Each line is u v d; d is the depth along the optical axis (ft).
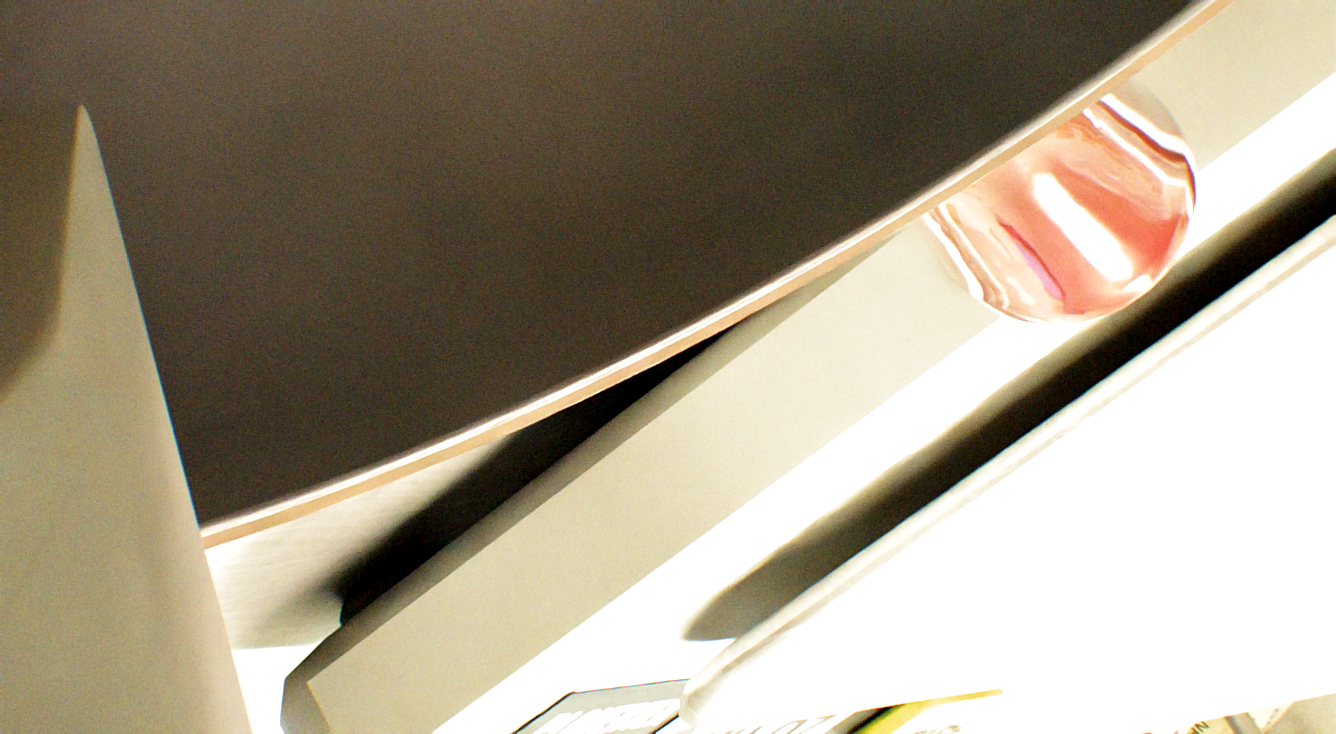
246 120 0.894
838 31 0.914
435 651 1.505
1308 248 1.302
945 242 1.068
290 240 0.895
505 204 0.912
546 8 0.917
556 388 0.903
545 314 0.908
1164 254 1.146
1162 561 1.675
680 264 0.913
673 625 1.467
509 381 0.901
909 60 0.910
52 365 0.376
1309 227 1.399
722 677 1.442
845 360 1.395
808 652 1.439
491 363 0.902
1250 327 1.318
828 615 1.416
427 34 0.911
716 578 1.441
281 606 1.551
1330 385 1.490
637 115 0.918
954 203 0.996
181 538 0.479
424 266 0.904
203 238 0.885
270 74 0.898
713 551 1.431
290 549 1.481
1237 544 1.743
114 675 0.400
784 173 0.915
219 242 0.886
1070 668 1.831
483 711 1.493
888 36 0.911
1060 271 1.103
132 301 0.469
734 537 1.426
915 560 1.395
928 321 1.374
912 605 1.460
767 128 0.916
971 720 1.966
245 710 0.532
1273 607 3.131
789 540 1.433
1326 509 1.787
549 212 0.914
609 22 0.918
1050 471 1.366
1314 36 1.285
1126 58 0.891
